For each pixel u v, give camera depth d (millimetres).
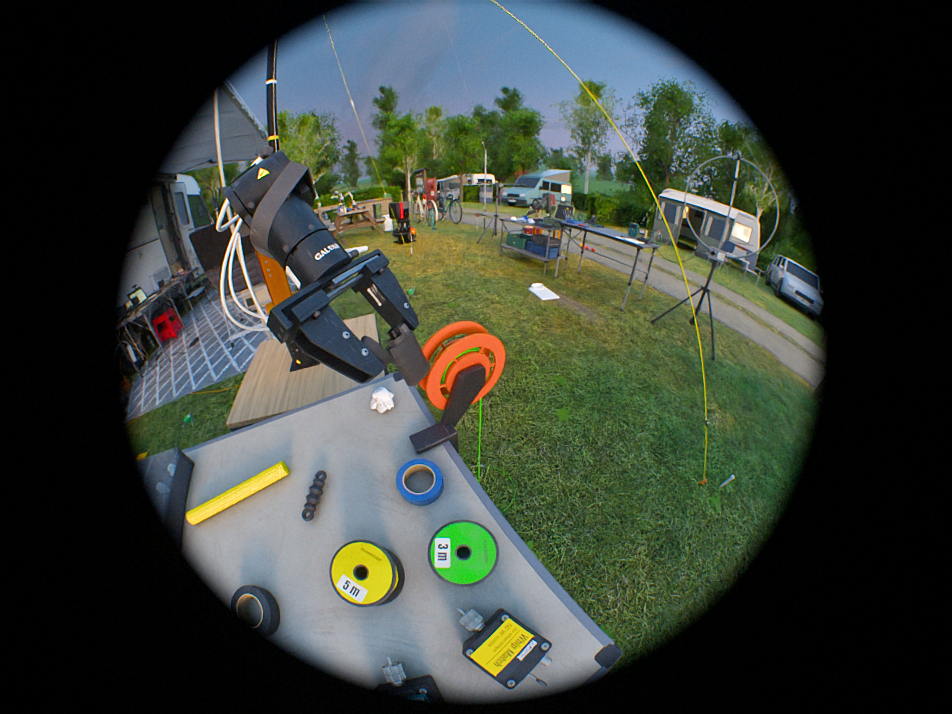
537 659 91
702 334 1897
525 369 1533
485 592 168
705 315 2308
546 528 750
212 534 149
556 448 1051
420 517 239
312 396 455
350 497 249
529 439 1112
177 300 2387
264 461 266
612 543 654
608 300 2437
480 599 162
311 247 168
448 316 2082
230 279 300
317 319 164
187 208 2240
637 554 593
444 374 319
